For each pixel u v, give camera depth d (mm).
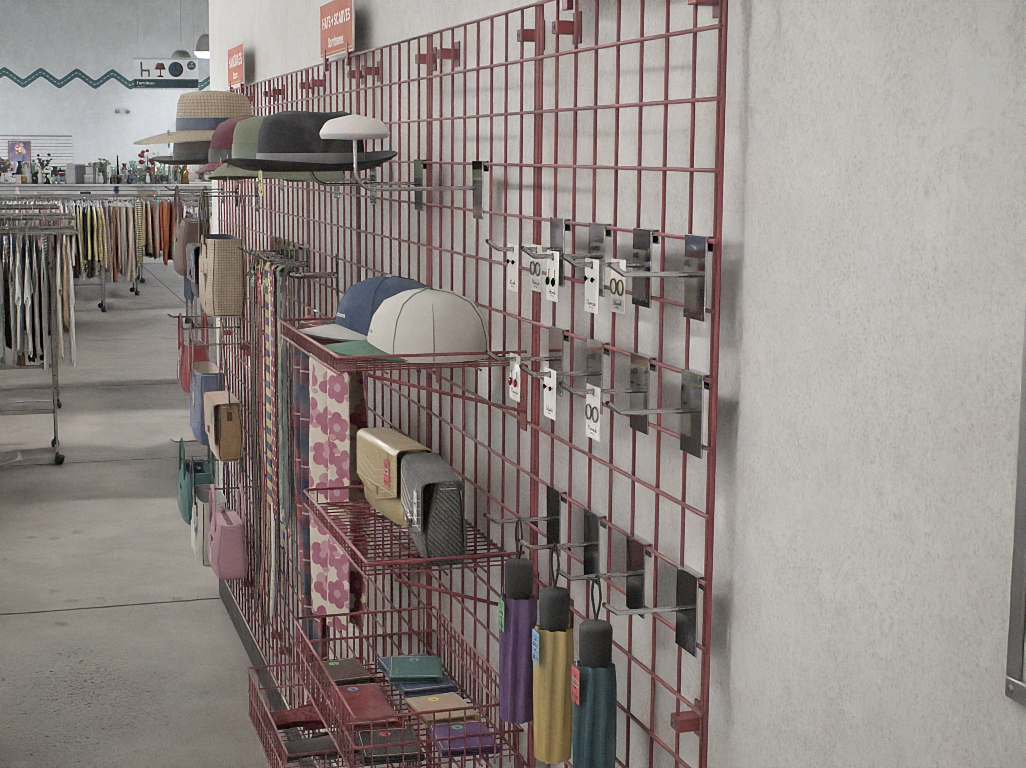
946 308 1312
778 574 1624
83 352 14033
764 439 1644
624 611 1728
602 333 2090
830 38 1481
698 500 1811
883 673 1430
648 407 1841
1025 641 1214
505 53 2347
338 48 3496
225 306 4610
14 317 8708
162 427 10237
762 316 1638
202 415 5099
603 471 2105
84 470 8831
